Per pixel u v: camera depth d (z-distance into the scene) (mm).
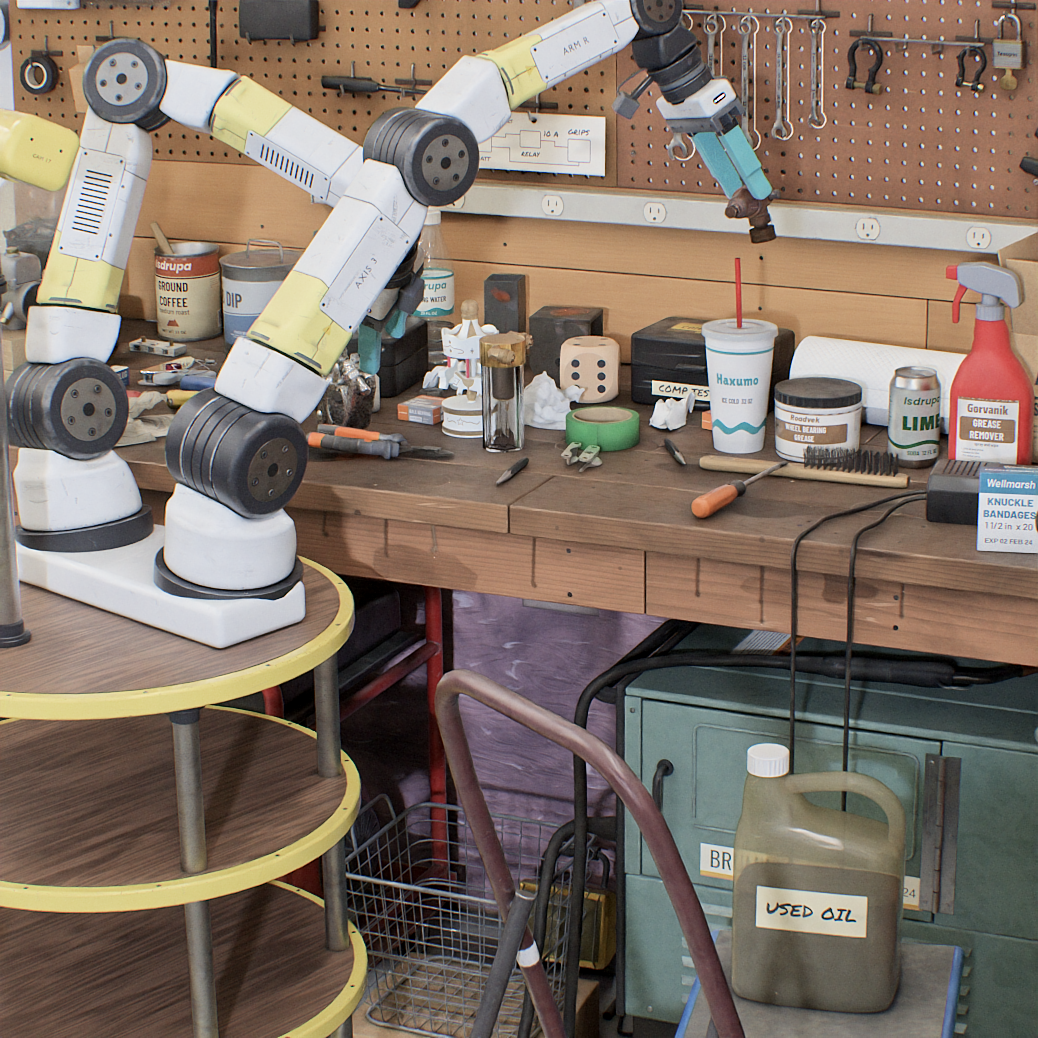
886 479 3262
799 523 3129
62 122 4178
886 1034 2899
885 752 3242
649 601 3195
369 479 3327
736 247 3767
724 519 3148
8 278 3796
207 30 4022
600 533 3172
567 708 4104
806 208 3682
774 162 3706
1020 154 3555
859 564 3044
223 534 2873
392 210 2908
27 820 2991
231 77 3062
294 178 3072
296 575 2957
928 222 3608
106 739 3231
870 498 3225
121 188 3069
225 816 3002
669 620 3689
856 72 3619
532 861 4215
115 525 3072
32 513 3079
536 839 4199
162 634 2929
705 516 3145
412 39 3884
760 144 3707
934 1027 2912
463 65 2971
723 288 3793
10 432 3113
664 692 3354
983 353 3213
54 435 3042
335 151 3048
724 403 3406
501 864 2613
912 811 3252
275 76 3996
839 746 3266
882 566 3033
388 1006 3747
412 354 3767
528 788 4178
